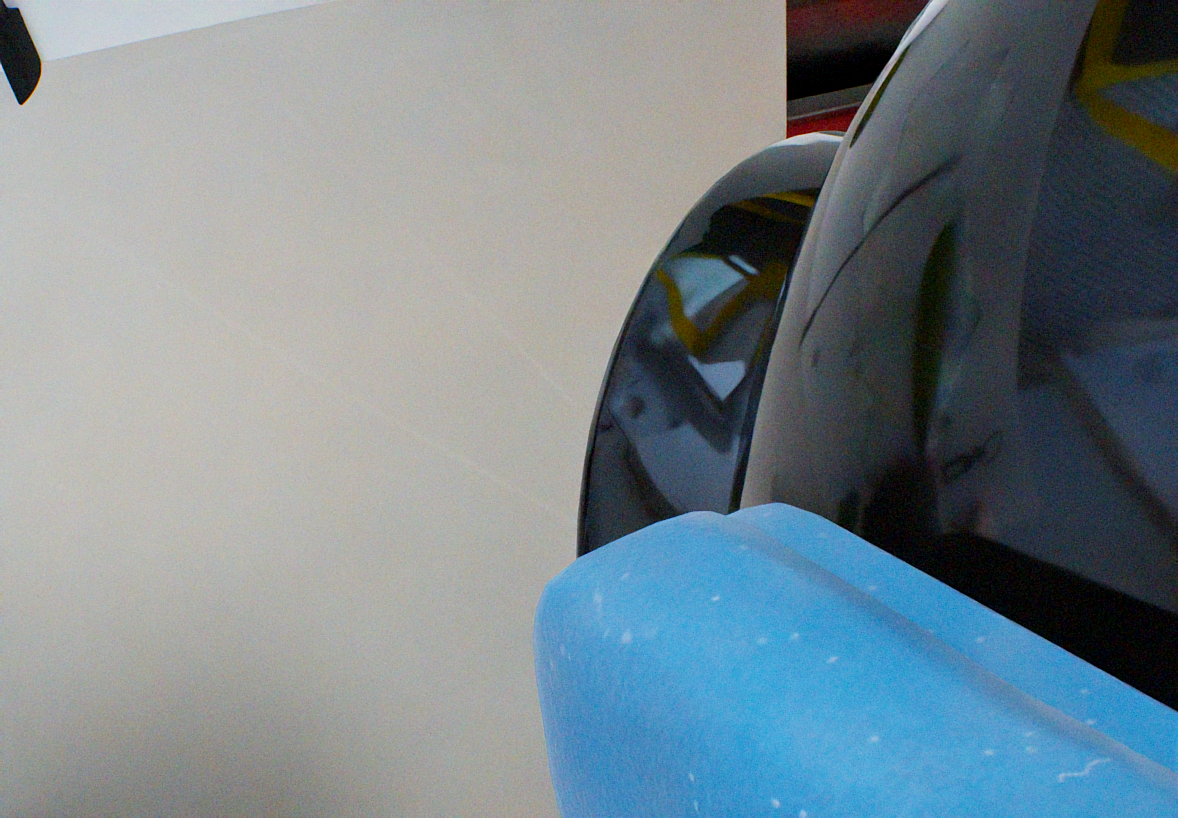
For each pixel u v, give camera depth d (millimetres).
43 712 453
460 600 514
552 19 435
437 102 430
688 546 55
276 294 432
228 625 473
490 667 534
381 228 439
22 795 462
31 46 355
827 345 70
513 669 539
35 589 434
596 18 442
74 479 425
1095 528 55
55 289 398
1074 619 55
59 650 446
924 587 51
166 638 463
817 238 77
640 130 467
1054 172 61
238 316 429
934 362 63
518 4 428
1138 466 54
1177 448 53
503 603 524
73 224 393
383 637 505
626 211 477
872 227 70
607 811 56
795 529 56
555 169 458
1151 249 56
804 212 109
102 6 360
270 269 427
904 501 62
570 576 56
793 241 107
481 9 423
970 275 62
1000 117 65
